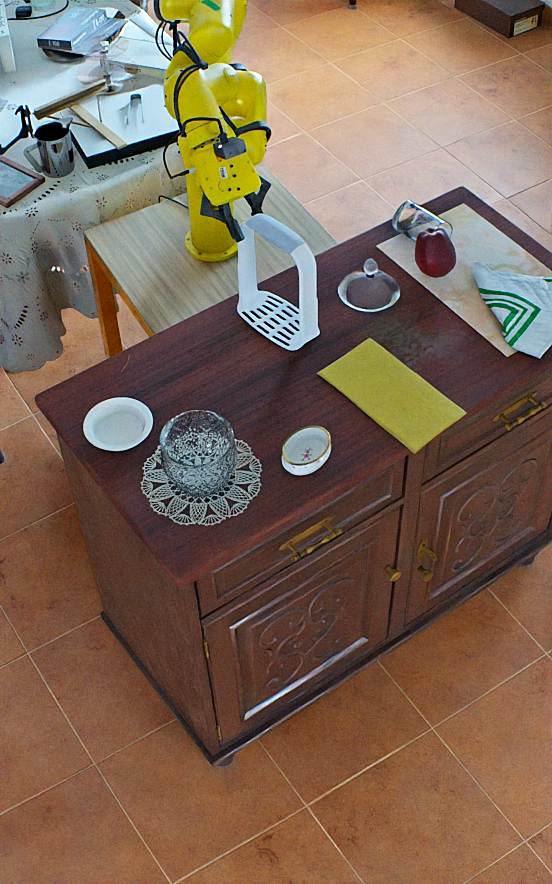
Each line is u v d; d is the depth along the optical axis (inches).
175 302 93.13
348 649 94.68
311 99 159.70
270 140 153.38
